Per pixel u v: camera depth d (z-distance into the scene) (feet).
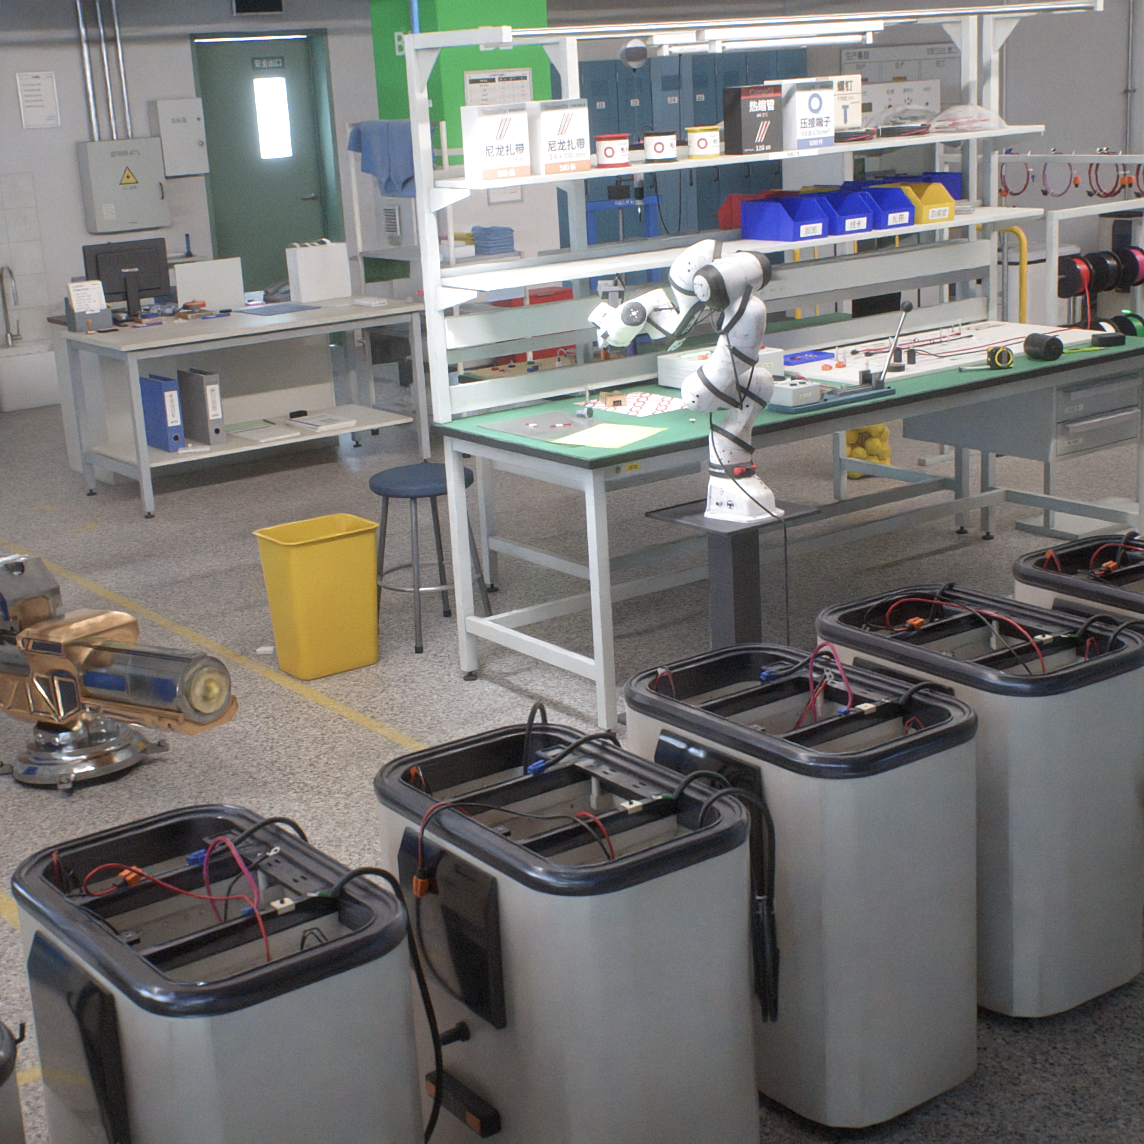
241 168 40.657
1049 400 19.829
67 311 27.635
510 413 18.455
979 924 11.570
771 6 47.536
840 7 46.165
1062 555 13.677
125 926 8.950
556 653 17.373
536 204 35.055
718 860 9.077
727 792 9.243
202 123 38.769
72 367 27.879
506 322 18.318
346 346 30.488
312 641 18.999
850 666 11.384
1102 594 12.682
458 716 17.794
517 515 25.608
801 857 10.167
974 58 21.851
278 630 19.283
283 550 18.704
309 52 41.036
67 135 37.686
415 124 17.407
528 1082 9.208
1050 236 22.049
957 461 23.102
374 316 28.103
